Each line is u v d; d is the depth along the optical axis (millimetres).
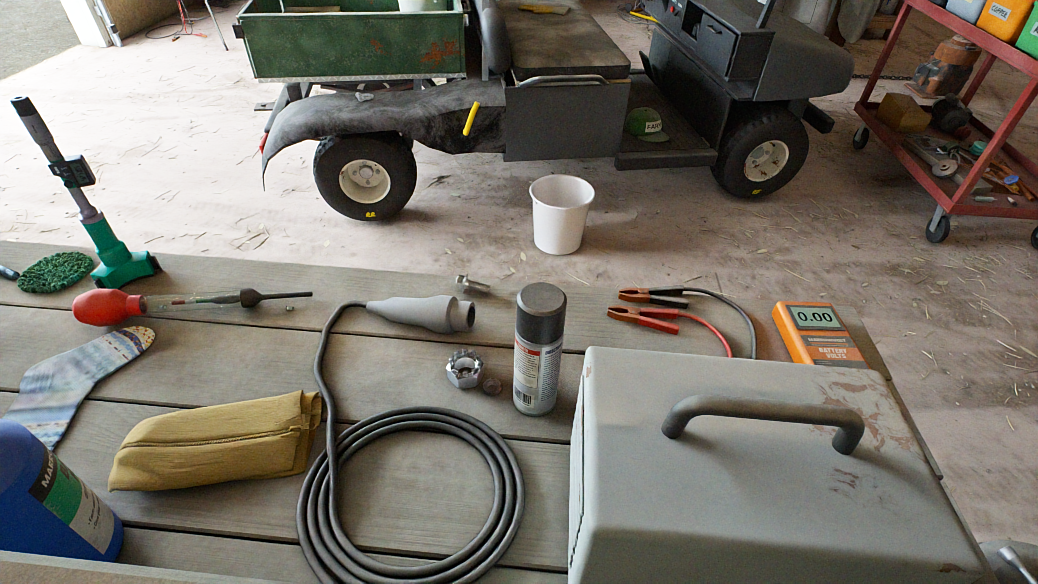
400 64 2228
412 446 676
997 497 1569
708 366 536
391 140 2290
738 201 2741
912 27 5137
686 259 2374
